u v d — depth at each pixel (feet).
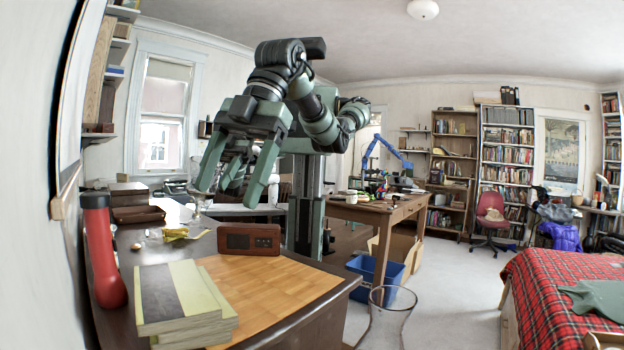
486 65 9.050
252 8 6.993
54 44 0.414
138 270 1.021
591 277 2.072
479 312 4.624
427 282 6.608
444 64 10.238
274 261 1.765
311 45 2.887
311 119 1.722
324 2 6.626
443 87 12.071
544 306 2.022
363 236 11.460
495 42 6.807
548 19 4.089
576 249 5.294
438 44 8.358
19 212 0.262
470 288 5.896
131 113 7.078
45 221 0.491
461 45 7.916
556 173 8.228
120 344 0.655
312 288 1.394
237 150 1.964
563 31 4.182
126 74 6.671
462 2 5.190
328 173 15.845
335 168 16.389
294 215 3.810
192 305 0.835
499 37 6.361
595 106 6.249
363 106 2.785
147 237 1.929
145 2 5.518
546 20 4.186
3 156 0.191
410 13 6.188
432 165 12.435
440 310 5.035
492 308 4.658
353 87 15.699
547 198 7.196
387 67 12.025
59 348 0.281
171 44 7.686
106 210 0.903
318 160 3.682
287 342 1.114
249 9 7.046
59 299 0.454
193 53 8.595
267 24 8.211
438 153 11.804
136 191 2.677
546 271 2.767
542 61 6.661
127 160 7.181
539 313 2.048
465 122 11.382
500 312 4.397
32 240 0.326
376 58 11.008
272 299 1.242
